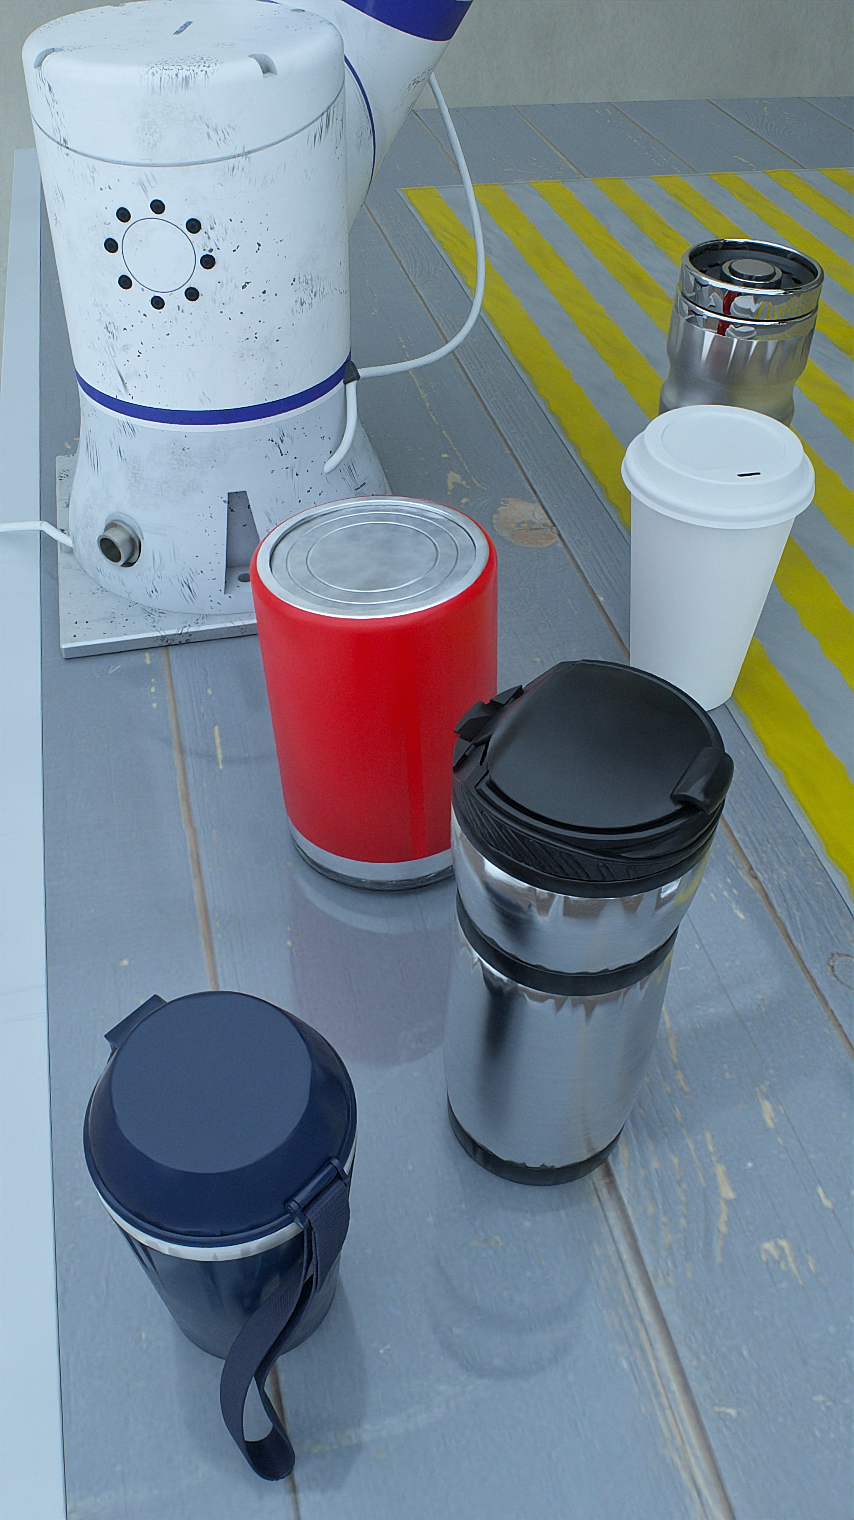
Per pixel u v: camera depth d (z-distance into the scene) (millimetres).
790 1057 507
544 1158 443
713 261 676
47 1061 502
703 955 546
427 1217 454
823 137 1447
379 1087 494
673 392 693
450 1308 429
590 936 349
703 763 337
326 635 469
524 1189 463
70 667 682
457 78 1733
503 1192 461
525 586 747
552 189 1272
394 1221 452
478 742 360
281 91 547
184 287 590
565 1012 380
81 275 606
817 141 1434
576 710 355
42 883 571
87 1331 419
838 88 1885
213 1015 354
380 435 879
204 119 538
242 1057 345
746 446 581
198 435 646
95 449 684
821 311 1060
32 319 1022
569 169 1325
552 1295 433
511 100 1774
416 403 916
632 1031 397
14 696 668
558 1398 407
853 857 589
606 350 989
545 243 1158
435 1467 390
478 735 364
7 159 1650
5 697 667
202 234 573
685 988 532
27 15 1537
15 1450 392
